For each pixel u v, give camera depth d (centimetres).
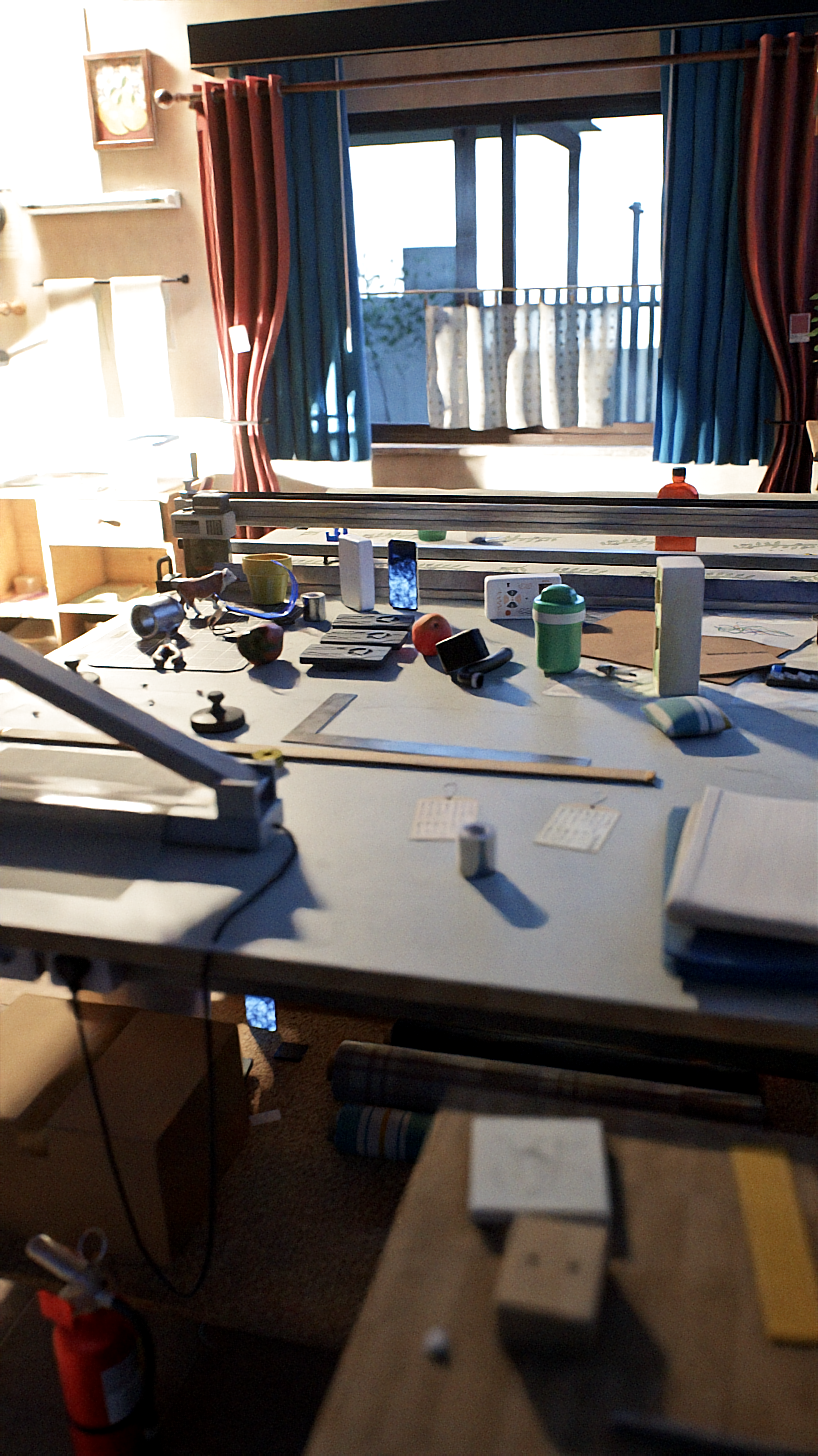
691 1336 85.3
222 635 231.9
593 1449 77.5
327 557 283.6
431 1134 106.2
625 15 370.4
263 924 129.4
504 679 202.8
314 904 133.1
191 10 422.2
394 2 404.0
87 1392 148.9
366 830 150.2
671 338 403.2
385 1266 92.2
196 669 212.6
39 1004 200.2
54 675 147.1
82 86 441.8
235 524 273.8
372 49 393.0
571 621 198.8
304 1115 205.1
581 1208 95.2
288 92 397.7
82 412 477.3
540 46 397.1
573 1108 108.7
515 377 434.1
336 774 167.1
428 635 211.4
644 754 170.2
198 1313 167.1
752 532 246.4
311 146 412.7
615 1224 95.5
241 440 447.9
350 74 415.8
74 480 465.4
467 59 404.3
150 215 452.1
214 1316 166.4
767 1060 123.9
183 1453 167.7
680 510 249.3
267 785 148.7
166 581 267.9
